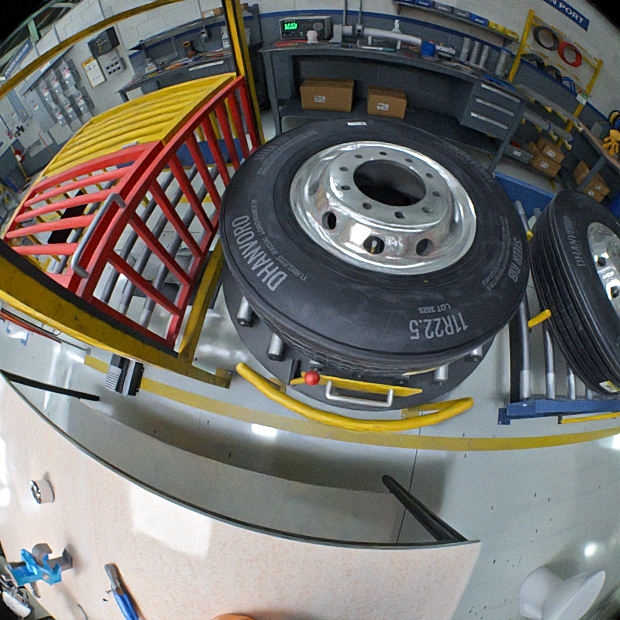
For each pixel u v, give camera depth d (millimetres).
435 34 1198
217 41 1494
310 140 814
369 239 993
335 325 574
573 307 649
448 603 292
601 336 542
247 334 936
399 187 980
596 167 1229
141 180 531
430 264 668
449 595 303
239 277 635
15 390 477
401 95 1739
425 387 855
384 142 835
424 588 321
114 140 685
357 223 642
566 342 717
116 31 923
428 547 367
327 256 644
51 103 1472
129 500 395
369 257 672
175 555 354
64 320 367
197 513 398
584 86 802
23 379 695
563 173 1803
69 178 660
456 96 1561
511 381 949
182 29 1247
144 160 567
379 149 743
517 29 724
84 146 748
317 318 580
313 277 609
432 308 575
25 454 393
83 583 250
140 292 1531
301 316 586
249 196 709
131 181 549
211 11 1017
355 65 1761
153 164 554
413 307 578
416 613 291
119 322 547
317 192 707
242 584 338
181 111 670
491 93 1192
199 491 941
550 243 744
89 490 390
